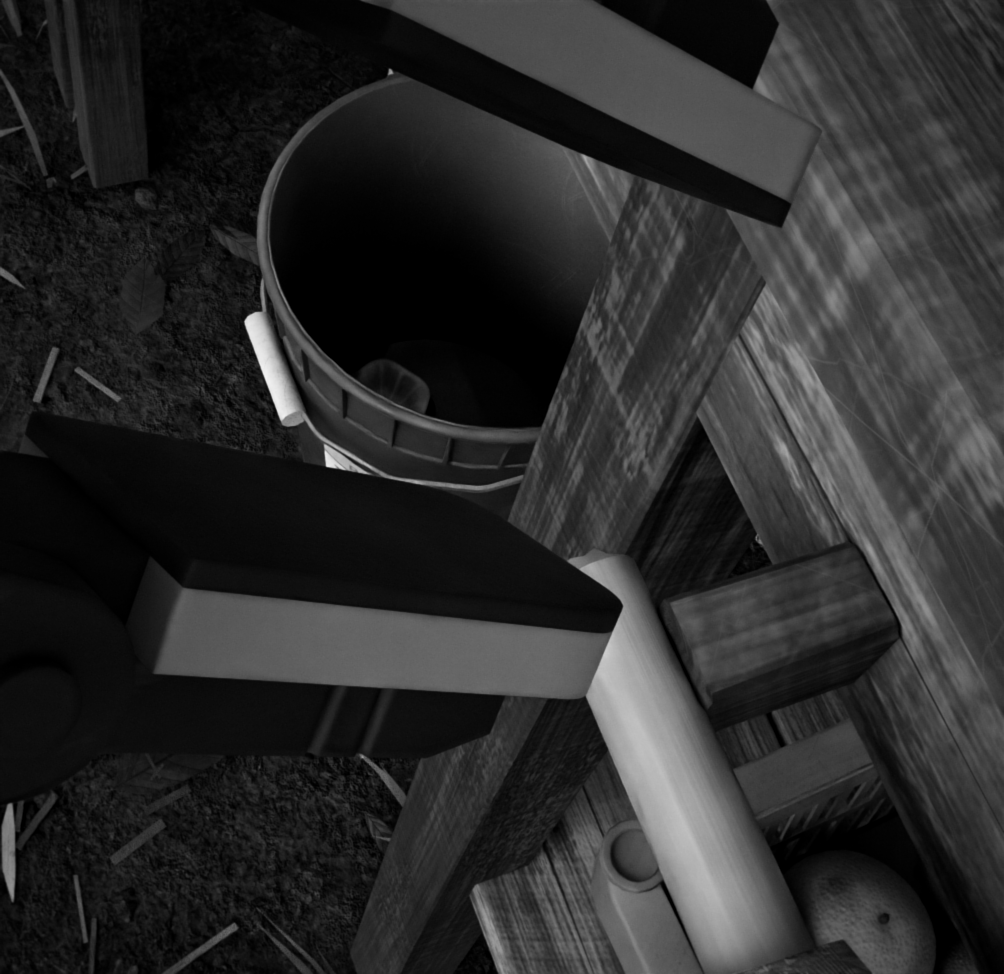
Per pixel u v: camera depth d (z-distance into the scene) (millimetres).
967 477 213
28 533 76
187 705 86
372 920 864
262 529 87
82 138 1225
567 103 81
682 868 238
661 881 598
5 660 71
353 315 1156
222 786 1021
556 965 676
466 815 589
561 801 601
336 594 84
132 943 962
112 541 80
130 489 85
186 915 976
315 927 987
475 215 1113
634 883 595
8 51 1297
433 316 1200
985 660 220
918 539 229
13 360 1151
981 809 253
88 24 1086
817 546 282
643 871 601
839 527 273
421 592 89
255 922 981
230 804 1016
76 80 1163
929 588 251
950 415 213
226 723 88
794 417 278
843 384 237
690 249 297
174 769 1018
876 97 237
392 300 1172
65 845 984
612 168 323
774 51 238
